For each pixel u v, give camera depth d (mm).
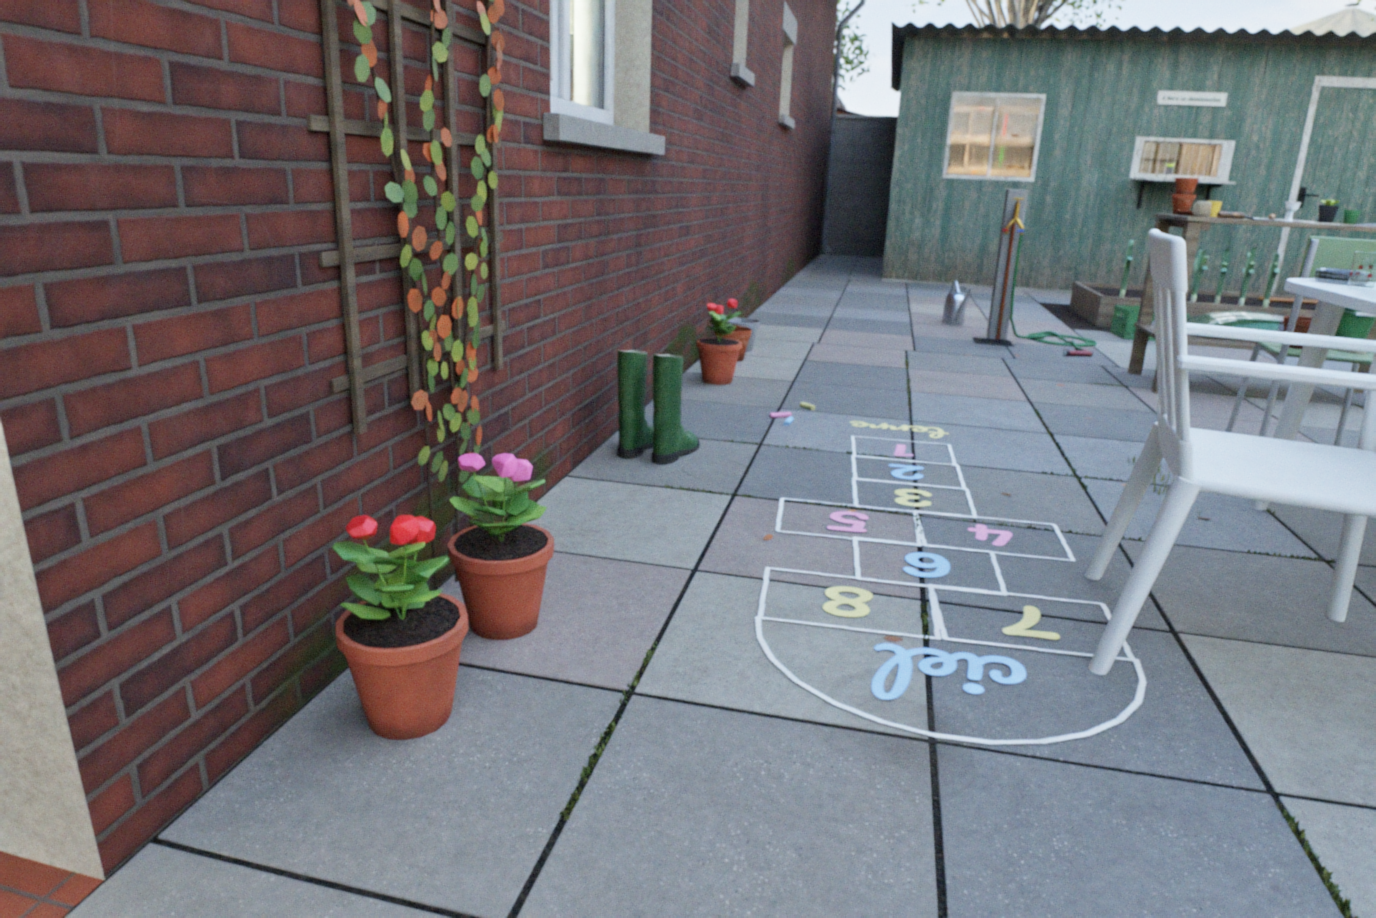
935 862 1216
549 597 1941
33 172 932
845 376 4321
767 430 3332
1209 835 1275
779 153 6909
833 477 2812
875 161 11494
